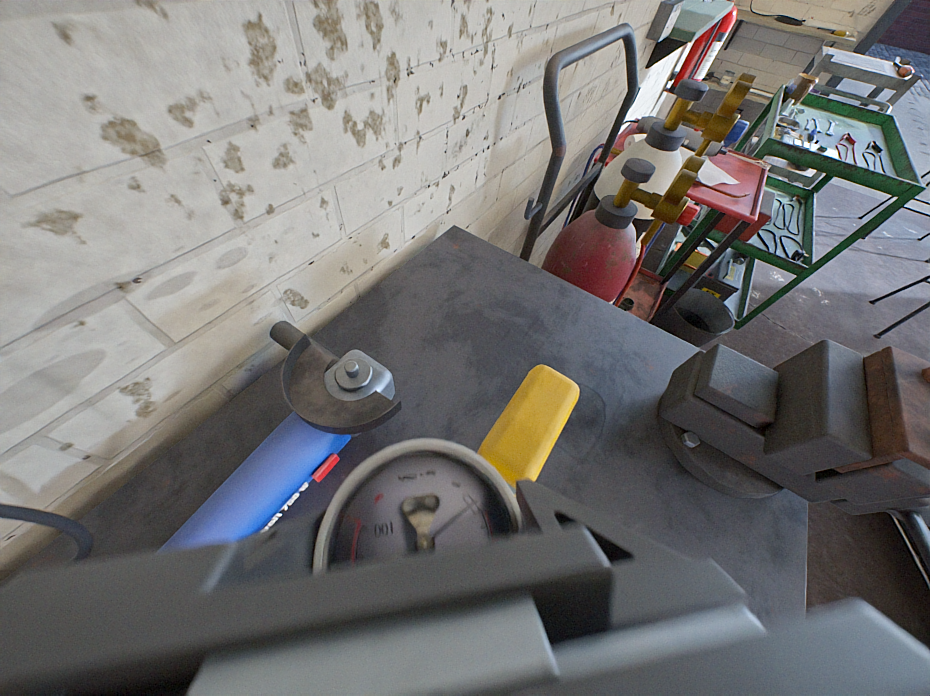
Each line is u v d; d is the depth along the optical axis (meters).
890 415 0.257
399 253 0.544
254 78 0.253
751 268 1.826
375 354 0.416
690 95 0.652
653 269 1.999
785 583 0.313
